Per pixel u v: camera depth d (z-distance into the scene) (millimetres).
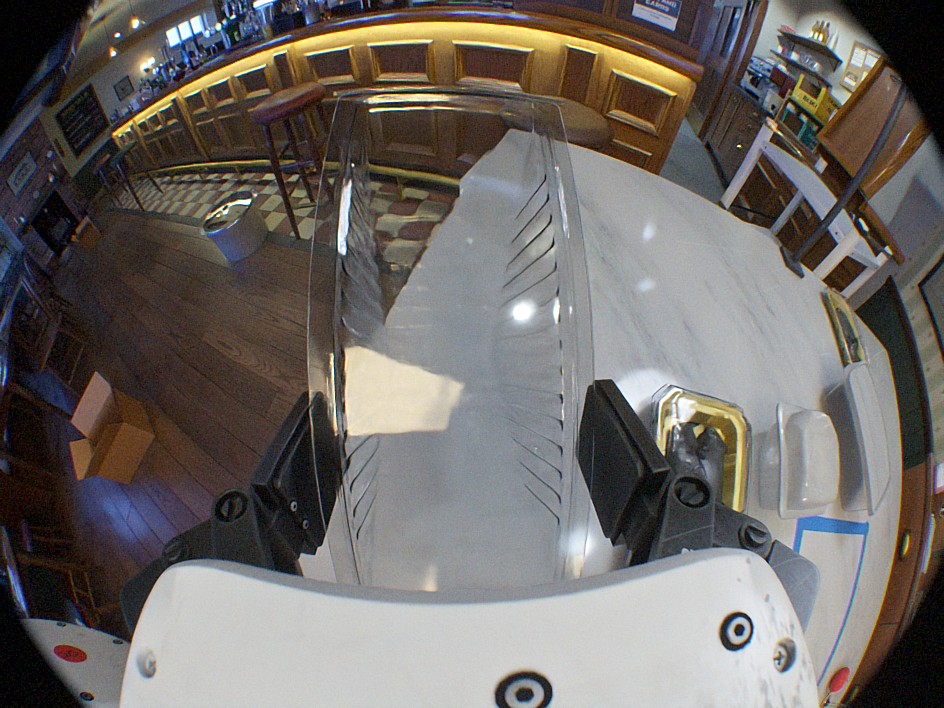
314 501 76
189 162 1901
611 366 306
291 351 1209
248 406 1104
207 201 1750
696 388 295
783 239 1070
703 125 2232
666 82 696
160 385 1121
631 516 65
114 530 757
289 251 1451
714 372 304
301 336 1239
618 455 71
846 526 187
